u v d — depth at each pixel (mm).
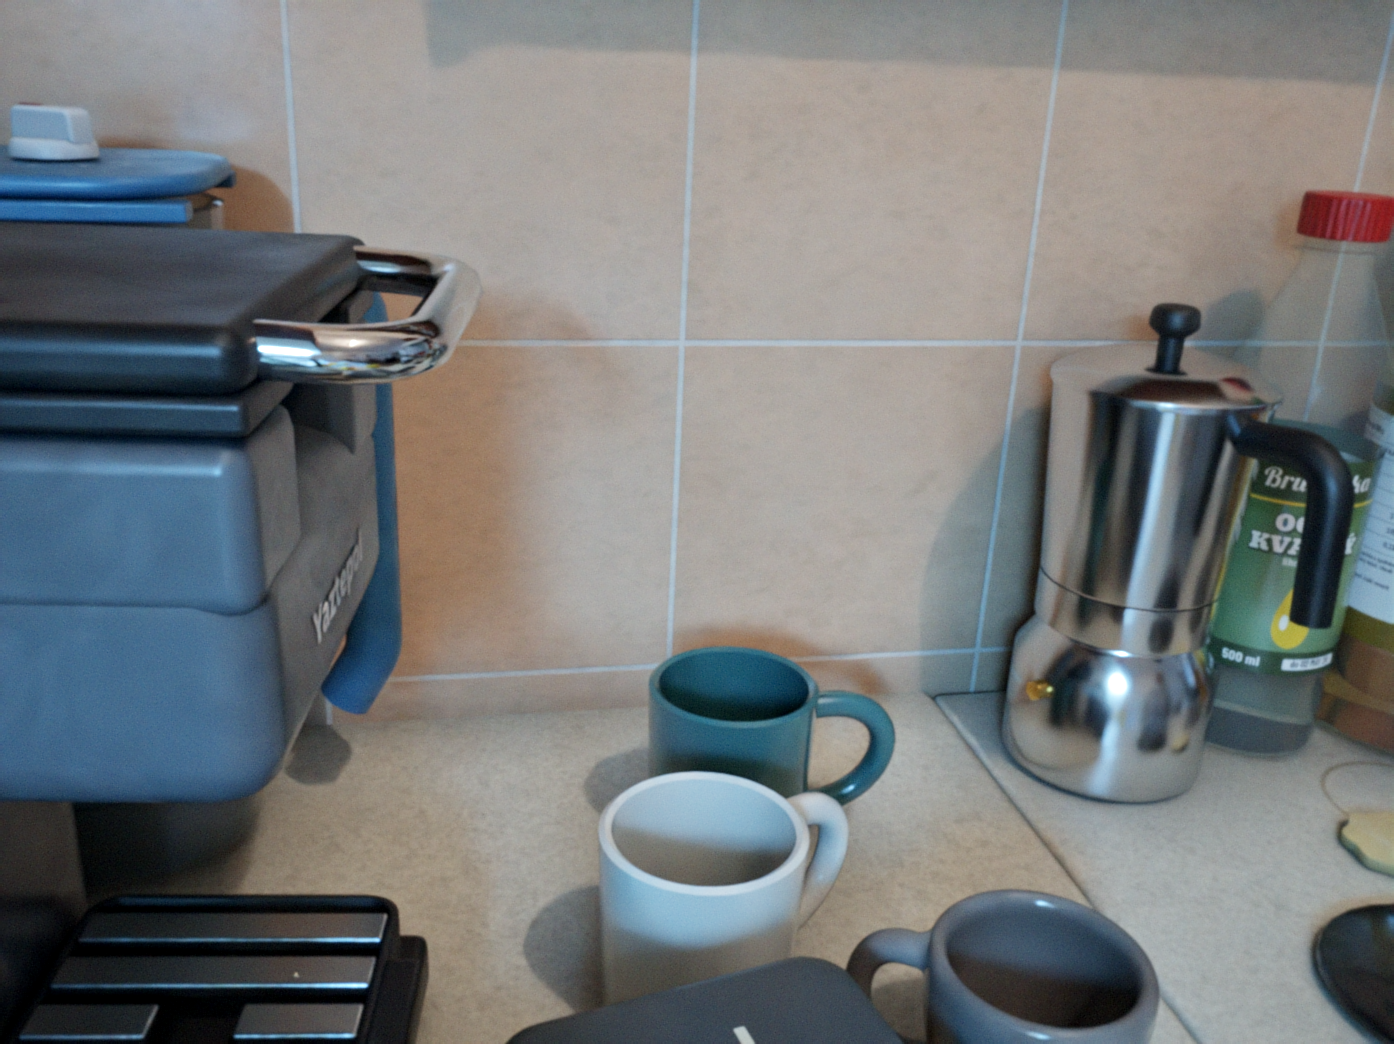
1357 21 540
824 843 427
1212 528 491
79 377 211
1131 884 478
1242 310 578
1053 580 527
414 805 507
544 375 527
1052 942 378
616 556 562
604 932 382
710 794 410
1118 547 497
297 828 489
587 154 499
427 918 442
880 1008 410
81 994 343
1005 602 609
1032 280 553
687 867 419
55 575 221
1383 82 552
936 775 545
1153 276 564
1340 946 438
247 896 380
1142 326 572
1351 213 500
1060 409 506
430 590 550
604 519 554
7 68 450
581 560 559
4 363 209
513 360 522
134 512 218
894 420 564
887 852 491
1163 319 493
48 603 223
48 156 389
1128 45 525
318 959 355
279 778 521
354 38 468
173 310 222
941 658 614
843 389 554
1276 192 561
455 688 569
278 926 368
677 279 523
